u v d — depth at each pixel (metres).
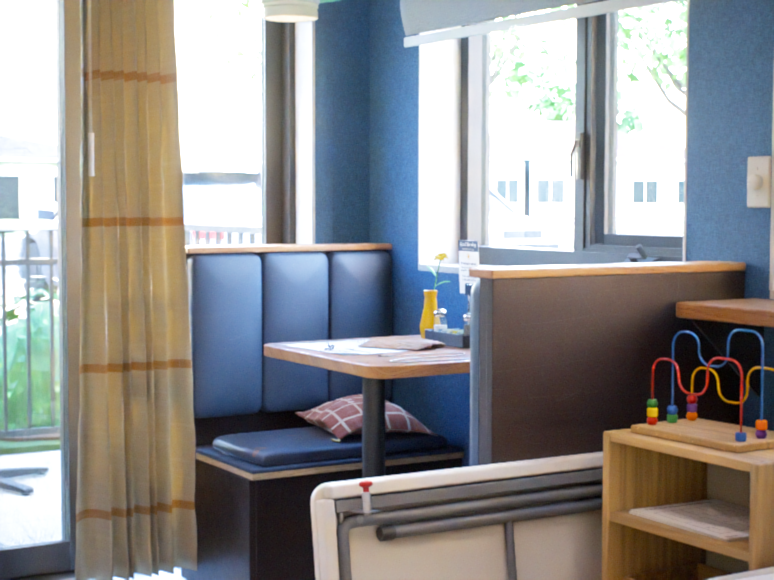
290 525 3.986
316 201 4.598
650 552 2.923
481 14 4.045
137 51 4.184
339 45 4.610
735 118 3.269
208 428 4.317
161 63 4.245
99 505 4.140
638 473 2.894
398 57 4.516
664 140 3.709
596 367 3.045
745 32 3.234
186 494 4.267
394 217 4.567
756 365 3.205
